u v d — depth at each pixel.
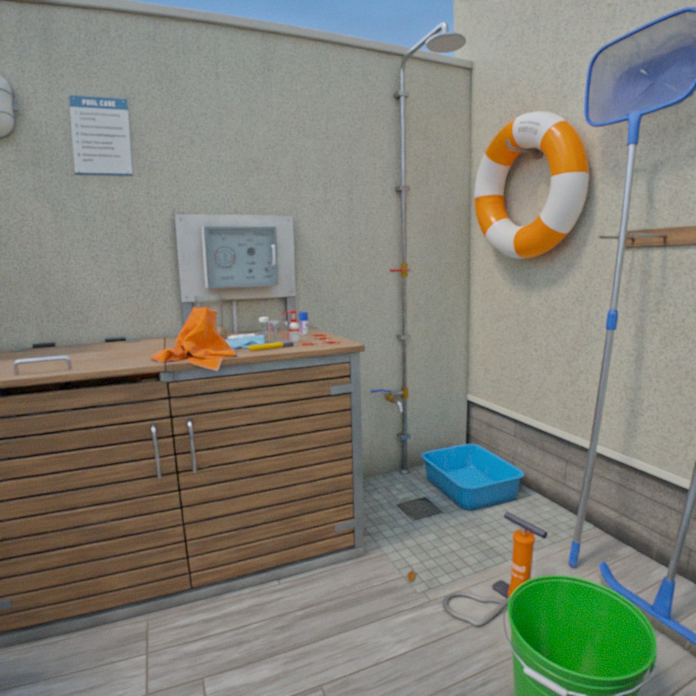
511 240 1.924
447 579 1.555
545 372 1.998
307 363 1.502
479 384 2.448
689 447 1.425
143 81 1.691
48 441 1.225
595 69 1.524
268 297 2.023
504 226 1.993
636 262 1.548
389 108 2.112
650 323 1.521
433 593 1.493
